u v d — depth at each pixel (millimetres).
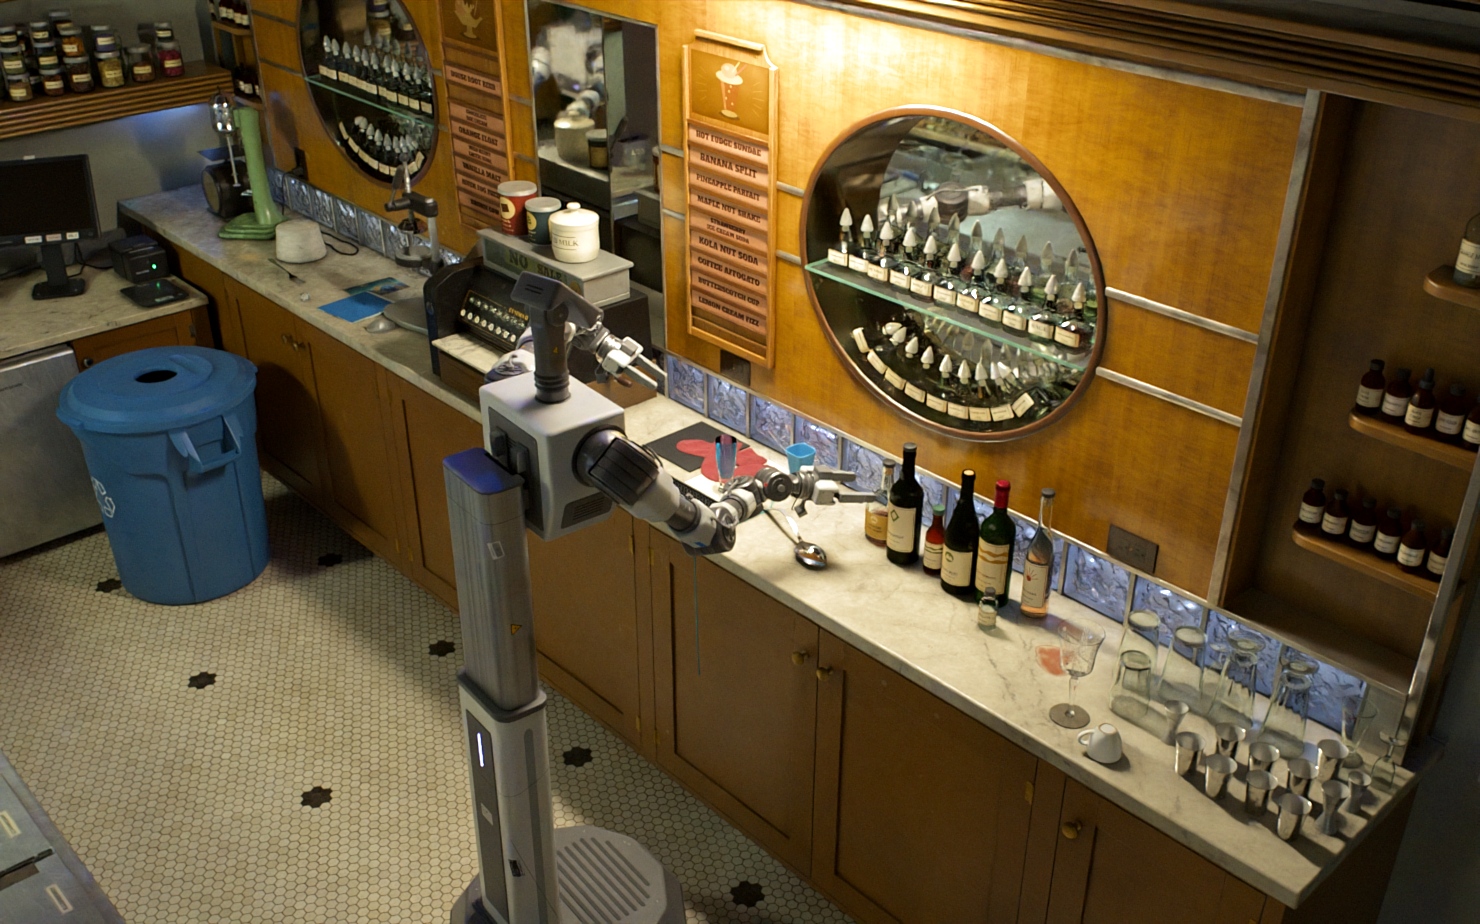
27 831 2648
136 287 5091
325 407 4740
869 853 3278
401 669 4420
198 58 5465
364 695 4306
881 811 3189
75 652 4492
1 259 5233
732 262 3519
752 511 3047
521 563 2673
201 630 4599
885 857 3236
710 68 3357
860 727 3143
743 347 3614
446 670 4415
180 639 4556
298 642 4543
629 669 3807
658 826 3815
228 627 4615
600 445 2576
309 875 3658
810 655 3178
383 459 4521
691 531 2779
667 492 2618
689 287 3681
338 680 4371
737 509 2985
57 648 4510
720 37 3285
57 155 5238
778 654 3284
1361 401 2474
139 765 4026
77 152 5283
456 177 4364
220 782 3965
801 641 3186
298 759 4050
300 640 4553
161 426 4352
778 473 3077
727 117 3369
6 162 4895
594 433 2608
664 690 3707
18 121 4870
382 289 4664
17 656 4471
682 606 3522
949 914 3129
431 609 4707
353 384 4517
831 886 3426
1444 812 2745
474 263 4016
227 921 3521
